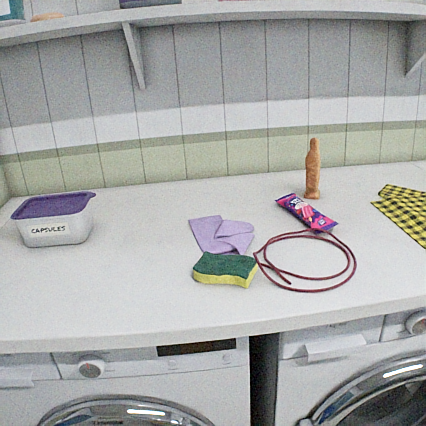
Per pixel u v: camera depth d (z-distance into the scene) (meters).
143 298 0.631
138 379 0.680
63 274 0.711
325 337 0.674
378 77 1.095
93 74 1.014
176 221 0.904
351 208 0.908
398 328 0.690
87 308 0.610
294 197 0.914
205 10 0.737
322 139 1.165
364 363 0.729
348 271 0.663
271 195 1.016
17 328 0.563
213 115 1.101
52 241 0.808
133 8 0.721
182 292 0.642
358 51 1.057
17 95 1.012
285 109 1.113
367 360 0.726
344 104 1.123
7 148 1.073
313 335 0.668
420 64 1.087
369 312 0.584
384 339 0.698
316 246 0.754
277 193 1.026
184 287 0.655
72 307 0.613
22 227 0.783
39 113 1.042
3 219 0.979
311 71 1.072
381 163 1.220
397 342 0.714
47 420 0.693
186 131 1.113
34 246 0.811
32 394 0.679
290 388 0.735
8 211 1.031
